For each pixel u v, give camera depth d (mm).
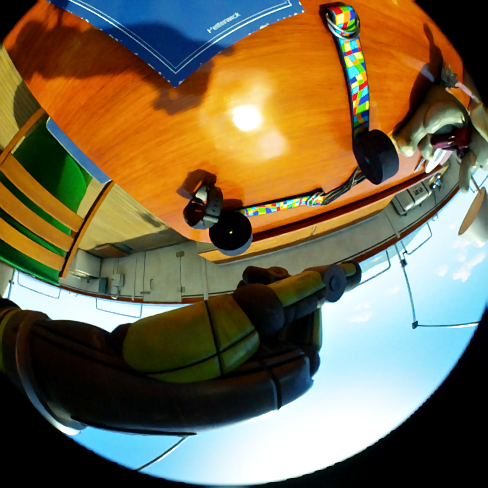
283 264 1617
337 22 50
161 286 1924
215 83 124
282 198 299
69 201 533
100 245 2085
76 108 101
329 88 125
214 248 1366
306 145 197
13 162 154
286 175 246
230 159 208
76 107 100
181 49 82
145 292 1935
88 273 2152
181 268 1985
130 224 1659
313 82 122
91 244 2035
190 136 171
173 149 182
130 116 134
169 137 167
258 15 59
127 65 89
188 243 2151
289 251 1669
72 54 51
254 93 136
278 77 121
